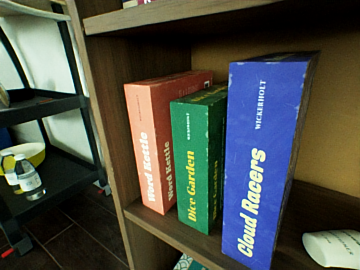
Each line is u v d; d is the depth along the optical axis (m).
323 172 0.404
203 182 0.286
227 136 0.219
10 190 0.902
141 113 0.305
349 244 0.269
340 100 0.349
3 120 0.622
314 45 0.343
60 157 1.162
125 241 0.430
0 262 0.765
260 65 0.174
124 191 0.385
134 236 0.435
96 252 0.739
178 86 0.332
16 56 1.058
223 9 0.157
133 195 0.408
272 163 0.200
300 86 0.162
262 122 0.191
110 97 0.320
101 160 1.009
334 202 0.375
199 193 0.299
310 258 0.283
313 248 0.275
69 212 0.938
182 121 0.269
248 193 0.229
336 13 0.262
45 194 0.854
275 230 0.226
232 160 0.226
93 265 0.696
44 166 1.076
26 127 1.557
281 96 0.173
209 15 0.169
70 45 0.734
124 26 0.223
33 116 0.680
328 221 0.337
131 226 0.421
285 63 0.163
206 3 0.162
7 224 0.691
